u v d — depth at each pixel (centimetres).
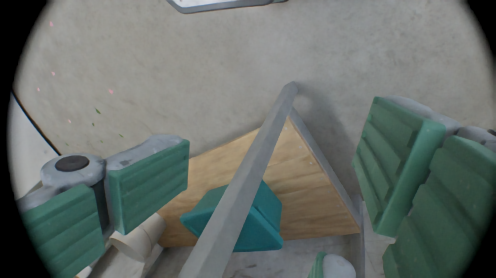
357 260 70.3
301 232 88.9
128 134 121.3
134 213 5.6
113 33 85.2
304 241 96.6
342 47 63.4
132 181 5.3
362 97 70.0
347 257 78.6
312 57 67.9
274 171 73.4
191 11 45.1
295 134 62.3
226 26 70.4
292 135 62.8
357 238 77.0
